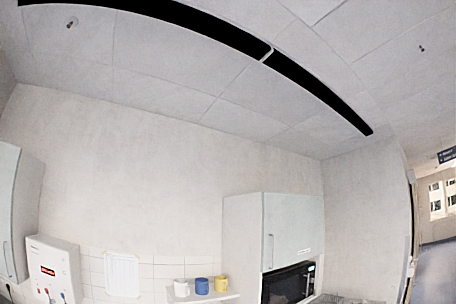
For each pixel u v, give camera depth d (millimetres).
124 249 790
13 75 451
